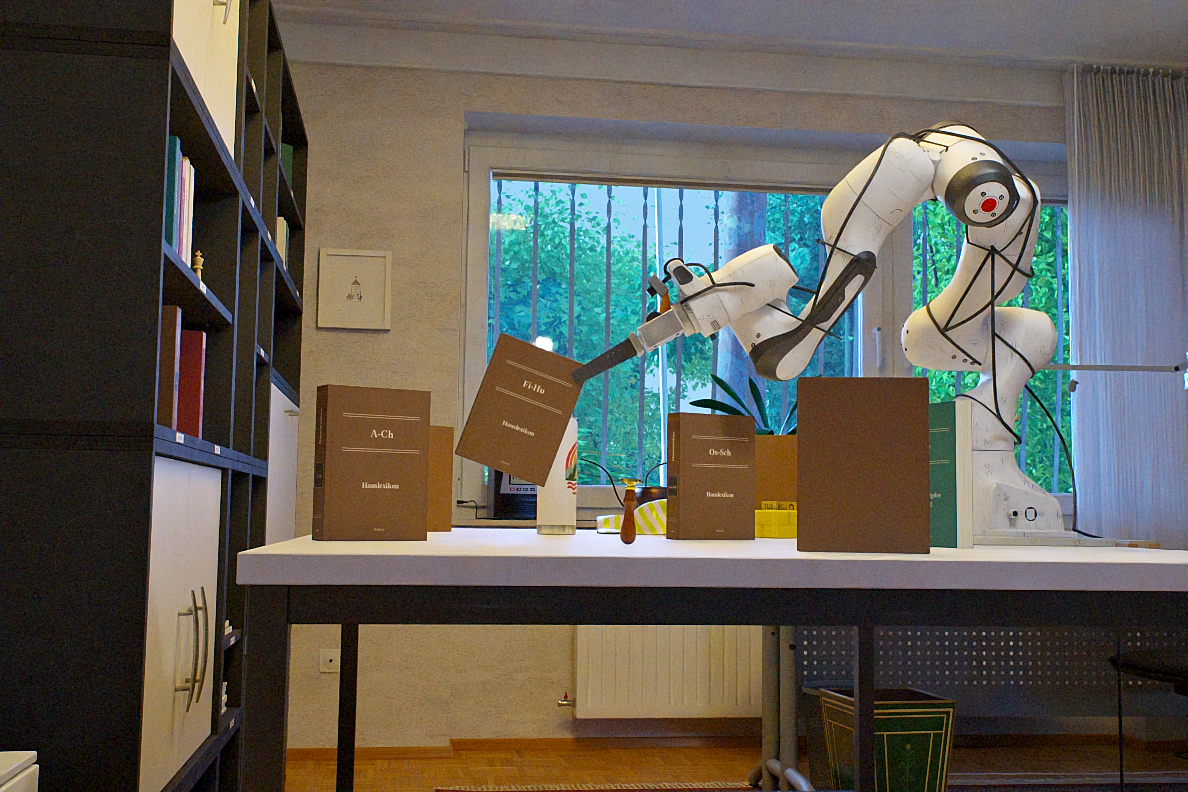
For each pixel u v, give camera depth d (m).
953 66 5.144
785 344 2.069
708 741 4.946
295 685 4.618
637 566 1.300
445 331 4.800
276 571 1.253
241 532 2.876
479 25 4.757
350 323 4.721
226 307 2.570
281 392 3.551
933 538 1.875
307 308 4.738
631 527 1.747
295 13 4.678
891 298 5.315
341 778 2.971
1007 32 4.803
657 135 5.163
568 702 4.787
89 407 1.769
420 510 1.790
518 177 5.126
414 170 4.836
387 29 4.843
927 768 3.521
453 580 1.274
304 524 4.670
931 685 4.191
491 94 4.901
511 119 4.980
